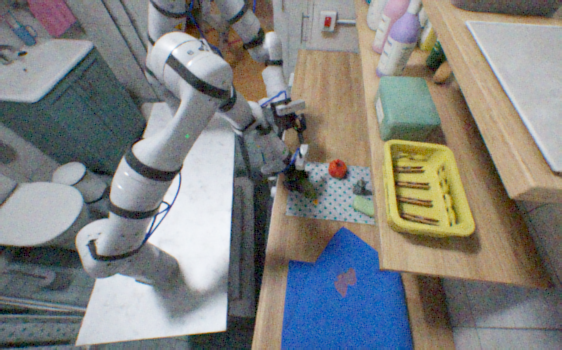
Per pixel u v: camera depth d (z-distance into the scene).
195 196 0.889
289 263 0.745
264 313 0.680
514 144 0.191
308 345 0.613
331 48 1.415
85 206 1.425
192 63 0.330
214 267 0.751
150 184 0.406
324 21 1.261
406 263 0.434
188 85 0.334
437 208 0.489
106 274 0.478
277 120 0.790
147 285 0.722
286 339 0.626
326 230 0.815
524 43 0.259
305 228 0.819
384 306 0.650
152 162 0.384
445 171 0.499
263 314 0.679
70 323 1.193
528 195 0.180
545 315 0.426
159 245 0.789
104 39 2.000
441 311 0.684
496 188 0.521
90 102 1.618
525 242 0.456
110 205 0.414
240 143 1.427
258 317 0.674
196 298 0.703
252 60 2.909
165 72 0.342
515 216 0.485
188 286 0.721
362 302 0.679
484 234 0.464
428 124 0.529
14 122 1.466
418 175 0.533
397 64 0.674
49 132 1.515
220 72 0.346
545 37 0.270
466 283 0.624
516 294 0.484
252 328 1.404
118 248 0.454
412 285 0.721
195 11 3.148
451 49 0.286
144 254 0.579
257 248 1.661
